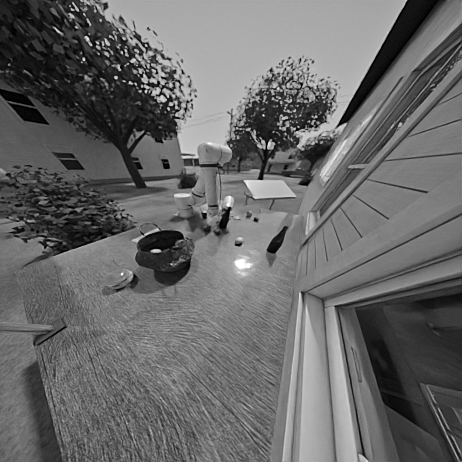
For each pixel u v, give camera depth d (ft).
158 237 2.180
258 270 2.109
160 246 2.355
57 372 1.029
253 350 1.194
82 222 4.381
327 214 2.854
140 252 1.604
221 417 0.872
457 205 0.709
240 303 1.595
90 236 5.012
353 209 1.961
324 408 1.012
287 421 1.001
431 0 3.966
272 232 3.338
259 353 1.176
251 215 4.421
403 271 1.041
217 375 1.045
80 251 2.386
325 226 2.744
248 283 1.870
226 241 2.870
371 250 1.113
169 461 0.738
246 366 1.097
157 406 0.902
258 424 0.853
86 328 1.304
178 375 1.037
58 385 0.971
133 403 0.910
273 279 1.952
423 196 0.925
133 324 1.350
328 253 1.963
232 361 1.122
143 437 0.799
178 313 1.464
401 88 2.824
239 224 3.716
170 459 0.743
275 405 0.923
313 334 1.459
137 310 1.478
